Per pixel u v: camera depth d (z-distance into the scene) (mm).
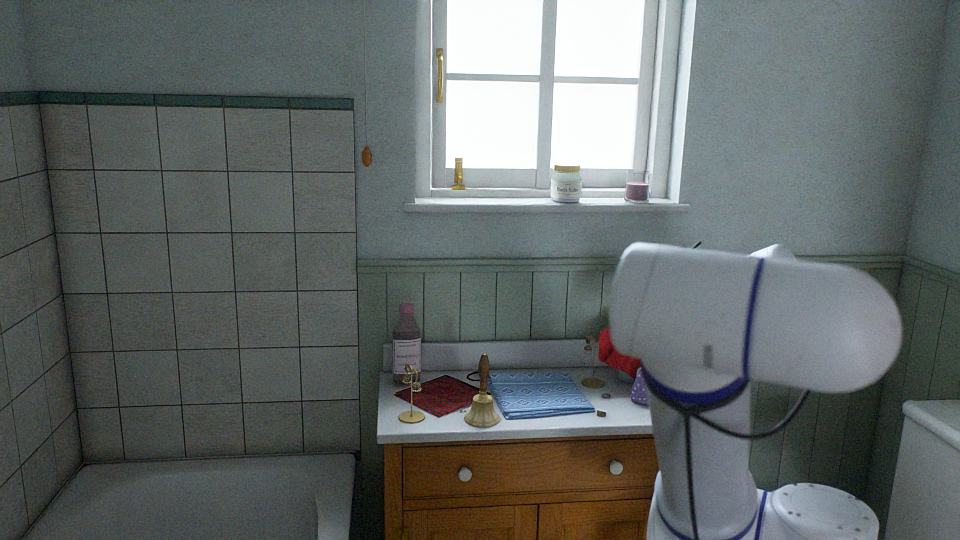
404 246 1910
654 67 2019
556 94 2023
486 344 1961
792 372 754
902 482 1824
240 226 1836
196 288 1860
